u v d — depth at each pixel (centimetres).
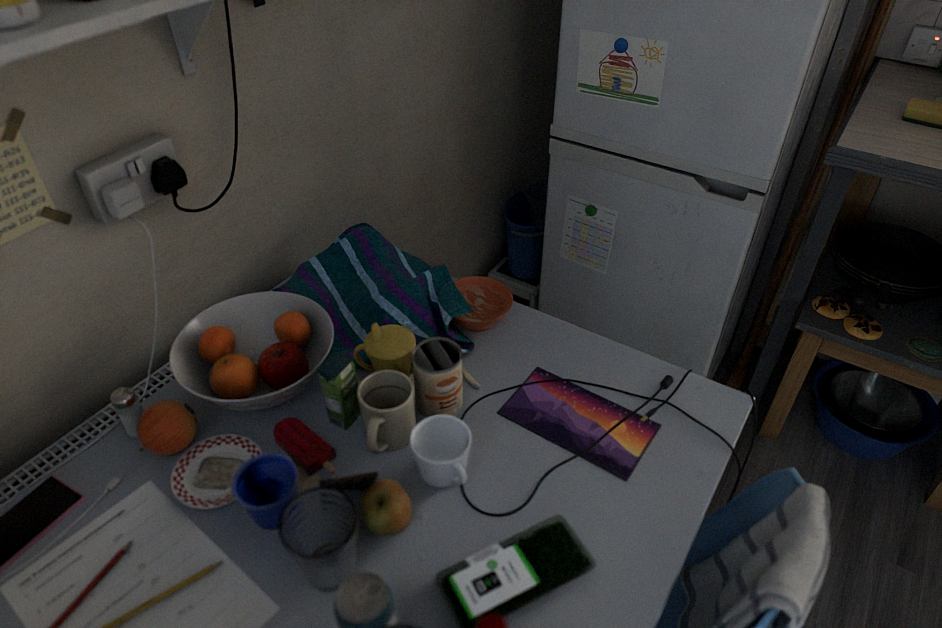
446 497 92.5
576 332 118.6
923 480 182.0
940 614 153.7
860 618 153.2
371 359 102.4
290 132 129.3
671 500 91.9
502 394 107.3
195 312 125.3
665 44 142.5
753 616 75.2
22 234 93.3
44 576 84.0
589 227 180.7
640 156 160.6
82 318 106.0
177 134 108.6
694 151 152.3
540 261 213.8
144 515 90.7
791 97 134.7
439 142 174.8
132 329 114.7
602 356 113.8
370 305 118.1
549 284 201.2
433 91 164.4
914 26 168.2
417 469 96.2
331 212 148.2
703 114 146.4
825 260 184.5
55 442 106.1
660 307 182.3
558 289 200.2
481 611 77.3
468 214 202.5
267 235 134.0
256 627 78.9
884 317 165.8
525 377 110.1
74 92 92.5
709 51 138.4
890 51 173.9
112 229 104.8
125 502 92.3
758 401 196.1
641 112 154.2
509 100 198.6
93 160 98.3
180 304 121.6
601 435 100.3
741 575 86.7
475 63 175.8
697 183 156.1
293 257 142.9
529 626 78.8
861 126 144.5
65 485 93.4
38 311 99.4
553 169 177.1
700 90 143.9
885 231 184.9
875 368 163.3
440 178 181.6
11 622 79.6
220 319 110.1
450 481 91.0
